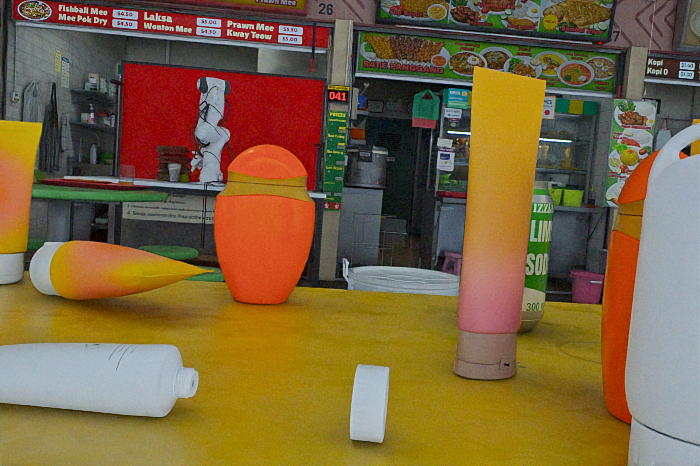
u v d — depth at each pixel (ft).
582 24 18.141
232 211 1.686
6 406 0.890
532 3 17.925
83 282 1.505
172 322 1.449
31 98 19.013
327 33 18.391
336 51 17.946
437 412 0.988
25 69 18.980
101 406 0.858
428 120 20.172
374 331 1.504
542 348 1.458
